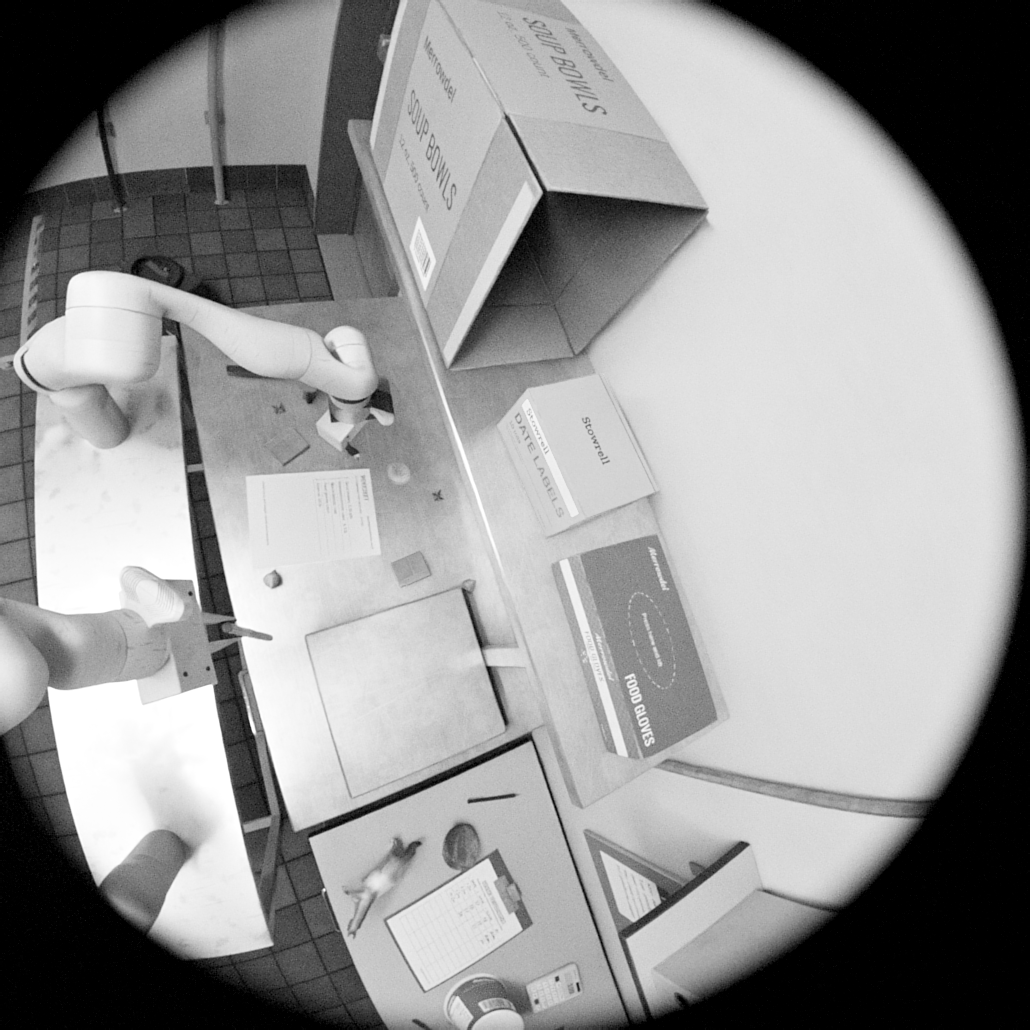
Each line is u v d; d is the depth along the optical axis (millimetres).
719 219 502
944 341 339
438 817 1110
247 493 1049
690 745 730
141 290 424
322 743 950
